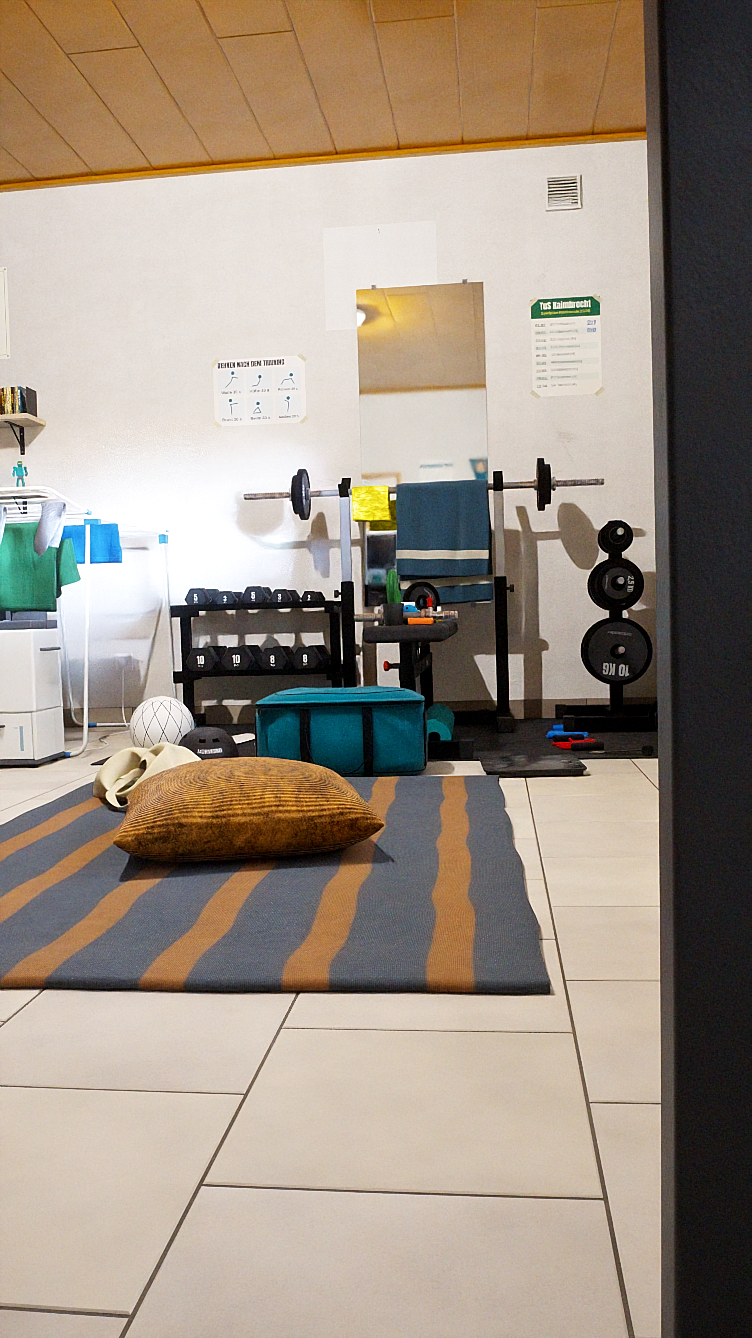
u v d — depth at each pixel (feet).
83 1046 3.896
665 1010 1.277
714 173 1.151
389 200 14.901
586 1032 3.895
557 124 14.077
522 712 15.092
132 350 15.471
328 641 15.390
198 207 15.228
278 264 15.142
